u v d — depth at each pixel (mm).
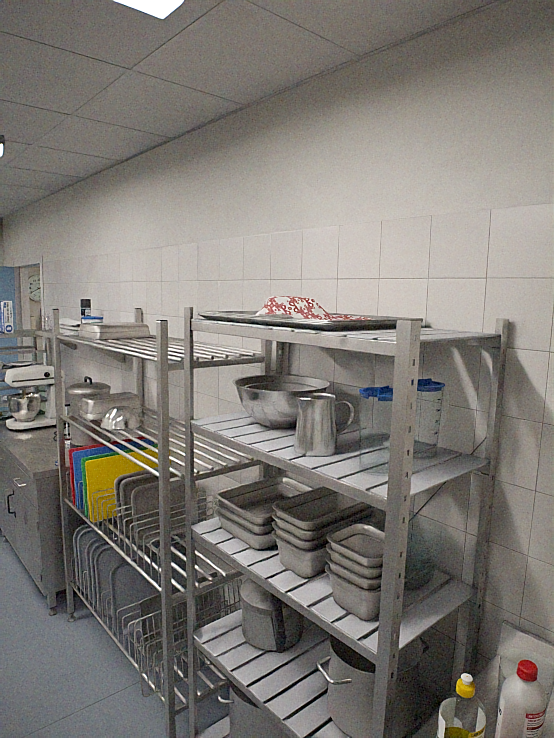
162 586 1830
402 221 1516
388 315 1583
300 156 1819
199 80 1769
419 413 1525
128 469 2529
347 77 1626
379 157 1559
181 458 2654
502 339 1274
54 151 2699
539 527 1273
